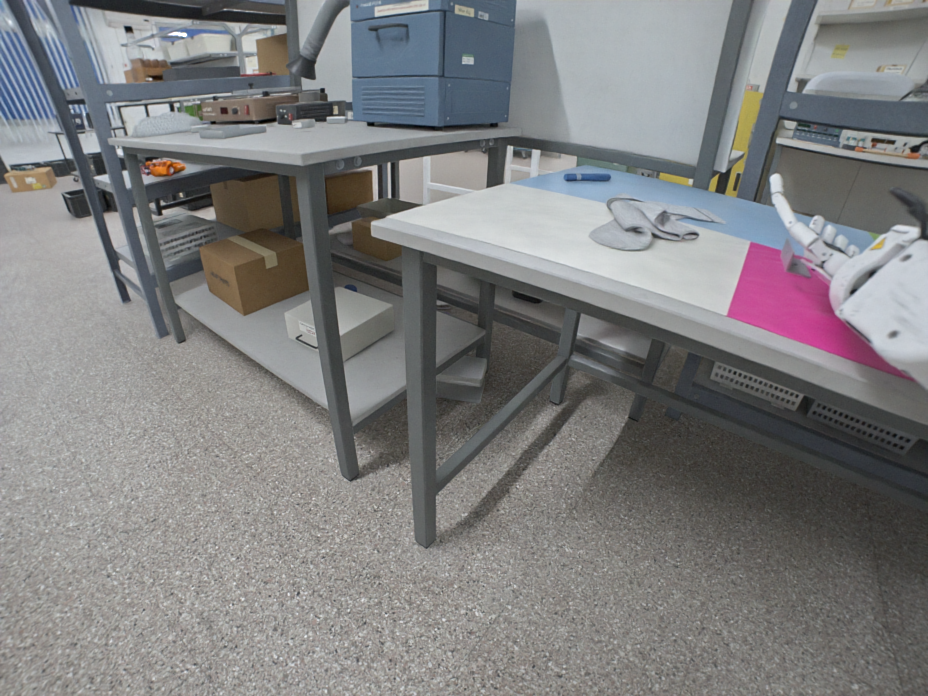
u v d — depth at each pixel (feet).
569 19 3.456
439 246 1.832
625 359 4.597
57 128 19.578
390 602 2.973
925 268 0.782
